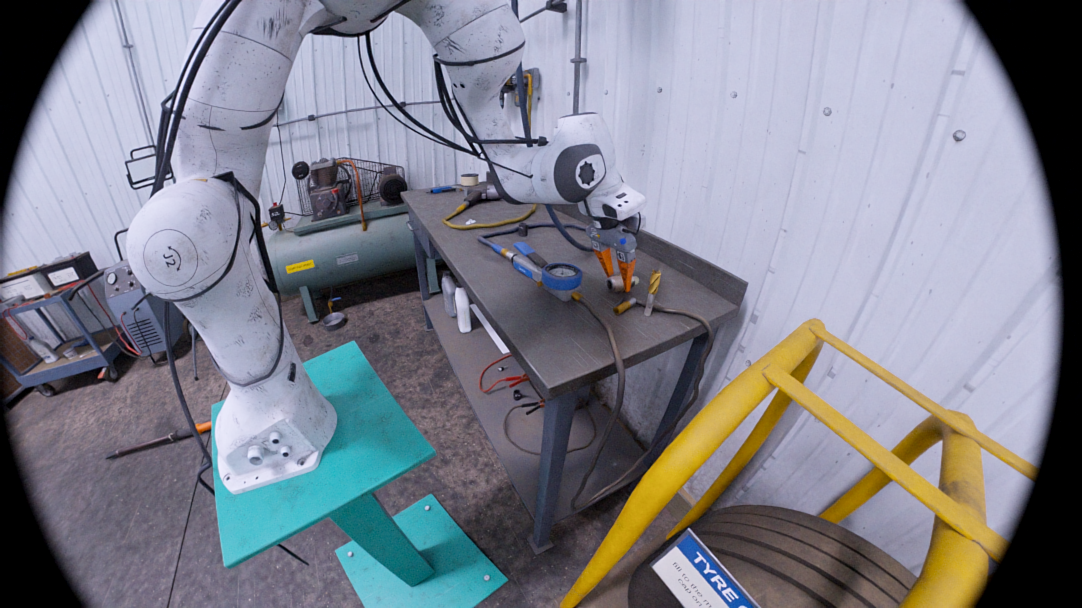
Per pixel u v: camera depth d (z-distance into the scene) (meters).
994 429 0.219
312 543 0.862
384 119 2.106
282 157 1.822
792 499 0.599
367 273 2.161
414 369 1.748
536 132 1.340
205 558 0.682
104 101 0.943
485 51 0.299
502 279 0.730
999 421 0.214
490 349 1.571
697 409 0.897
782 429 0.629
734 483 0.783
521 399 1.301
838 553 0.289
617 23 0.745
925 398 0.223
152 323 1.375
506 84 1.261
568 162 0.429
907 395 0.235
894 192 0.327
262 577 0.700
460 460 1.275
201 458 1.034
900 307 0.356
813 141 0.433
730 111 0.575
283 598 0.663
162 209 0.151
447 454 1.297
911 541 0.320
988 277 0.221
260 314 0.296
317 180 1.836
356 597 0.733
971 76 0.178
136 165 0.921
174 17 0.968
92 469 0.781
